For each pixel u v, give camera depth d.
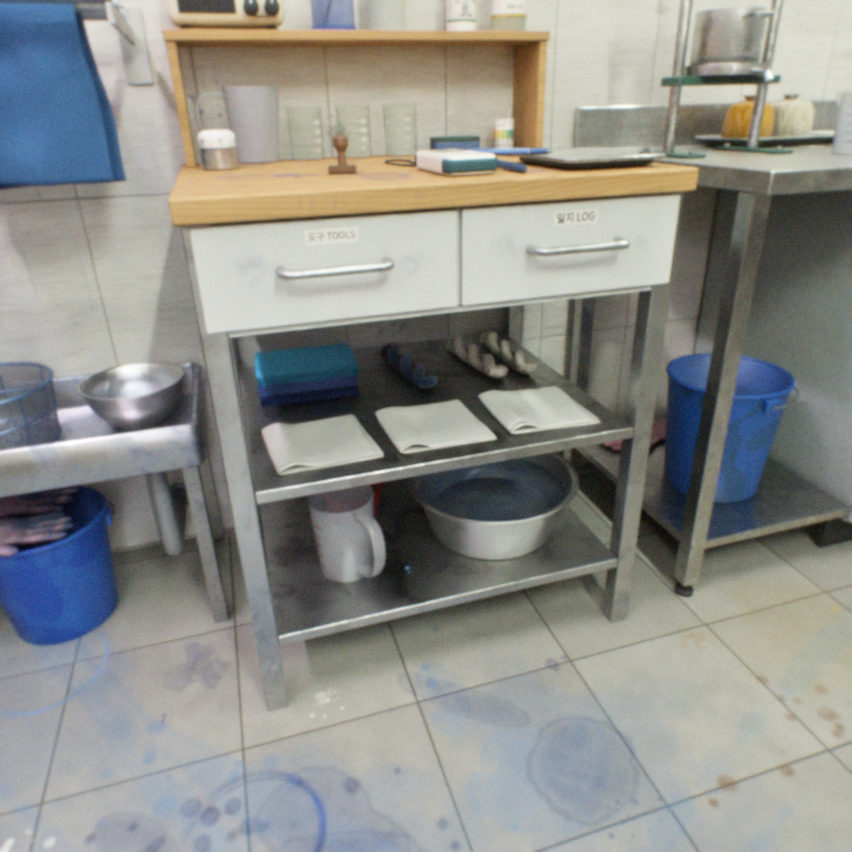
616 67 1.476
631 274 1.006
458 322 1.614
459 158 0.907
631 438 1.155
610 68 1.473
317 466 1.039
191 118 1.272
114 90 1.217
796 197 1.451
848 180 1.032
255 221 0.832
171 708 1.166
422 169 1.011
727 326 1.141
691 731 1.098
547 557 1.270
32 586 1.233
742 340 1.155
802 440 1.536
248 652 1.283
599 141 1.515
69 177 1.050
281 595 1.189
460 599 1.182
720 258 1.702
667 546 1.555
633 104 1.522
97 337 1.382
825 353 1.440
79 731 1.127
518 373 1.382
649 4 1.441
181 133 1.165
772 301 1.559
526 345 1.698
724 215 1.666
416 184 0.847
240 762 1.066
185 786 1.030
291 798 1.008
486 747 1.080
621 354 1.799
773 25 1.251
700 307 1.813
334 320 0.906
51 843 0.955
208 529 1.263
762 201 1.051
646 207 0.967
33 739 1.115
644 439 1.157
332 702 1.170
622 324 1.760
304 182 0.902
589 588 1.427
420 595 1.180
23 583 1.226
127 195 1.293
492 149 1.034
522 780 1.026
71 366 1.390
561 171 0.955
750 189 1.031
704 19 1.208
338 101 1.336
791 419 1.558
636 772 1.033
